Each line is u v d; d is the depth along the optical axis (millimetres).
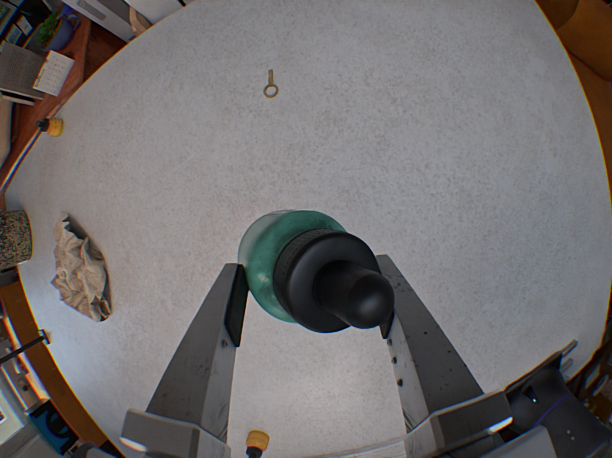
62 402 957
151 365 468
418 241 396
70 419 927
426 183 385
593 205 351
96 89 403
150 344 459
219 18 371
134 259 437
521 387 387
